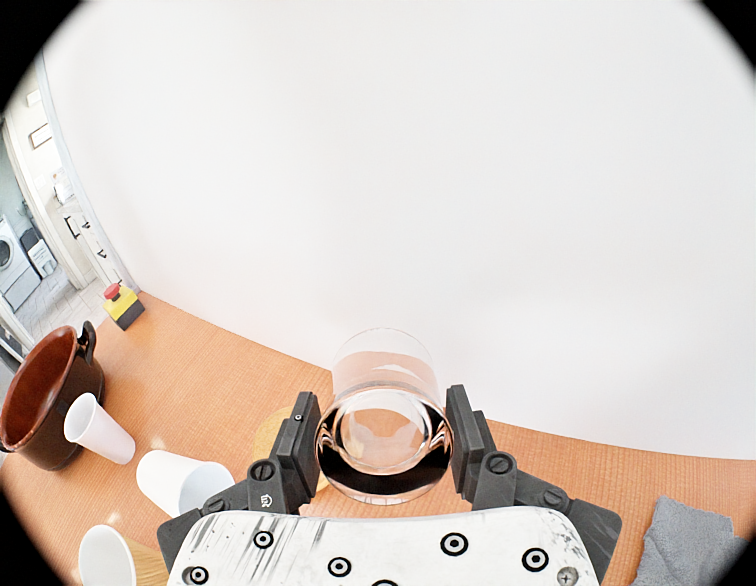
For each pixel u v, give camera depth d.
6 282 2.009
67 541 0.161
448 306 0.215
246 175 0.206
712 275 0.109
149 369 0.393
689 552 0.129
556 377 0.218
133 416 0.328
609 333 0.170
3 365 0.959
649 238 0.121
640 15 0.056
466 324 0.220
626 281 0.142
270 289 0.299
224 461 0.285
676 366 0.157
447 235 0.177
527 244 0.158
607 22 0.067
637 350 0.167
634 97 0.084
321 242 0.223
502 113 0.118
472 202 0.156
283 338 0.364
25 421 0.251
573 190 0.127
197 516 0.074
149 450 0.290
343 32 0.114
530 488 0.082
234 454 0.292
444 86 0.119
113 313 0.439
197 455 0.290
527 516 0.056
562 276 0.161
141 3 0.109
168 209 0.286
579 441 0.261
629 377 0.184
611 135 0.101
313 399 0.125
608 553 0.054
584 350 0.188
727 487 0.157
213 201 0.243
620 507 0.199
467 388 0.276
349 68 0.128
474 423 0.105
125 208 0.340
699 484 0.179
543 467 0.251
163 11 0.116
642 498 0.197
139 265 0.464
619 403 0.206
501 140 0.127
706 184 0.087
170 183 0.252
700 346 0.138
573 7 0.070
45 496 0.199
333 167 0.175
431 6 0.093
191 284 0.390
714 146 0.073
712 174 0.082
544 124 0.113
